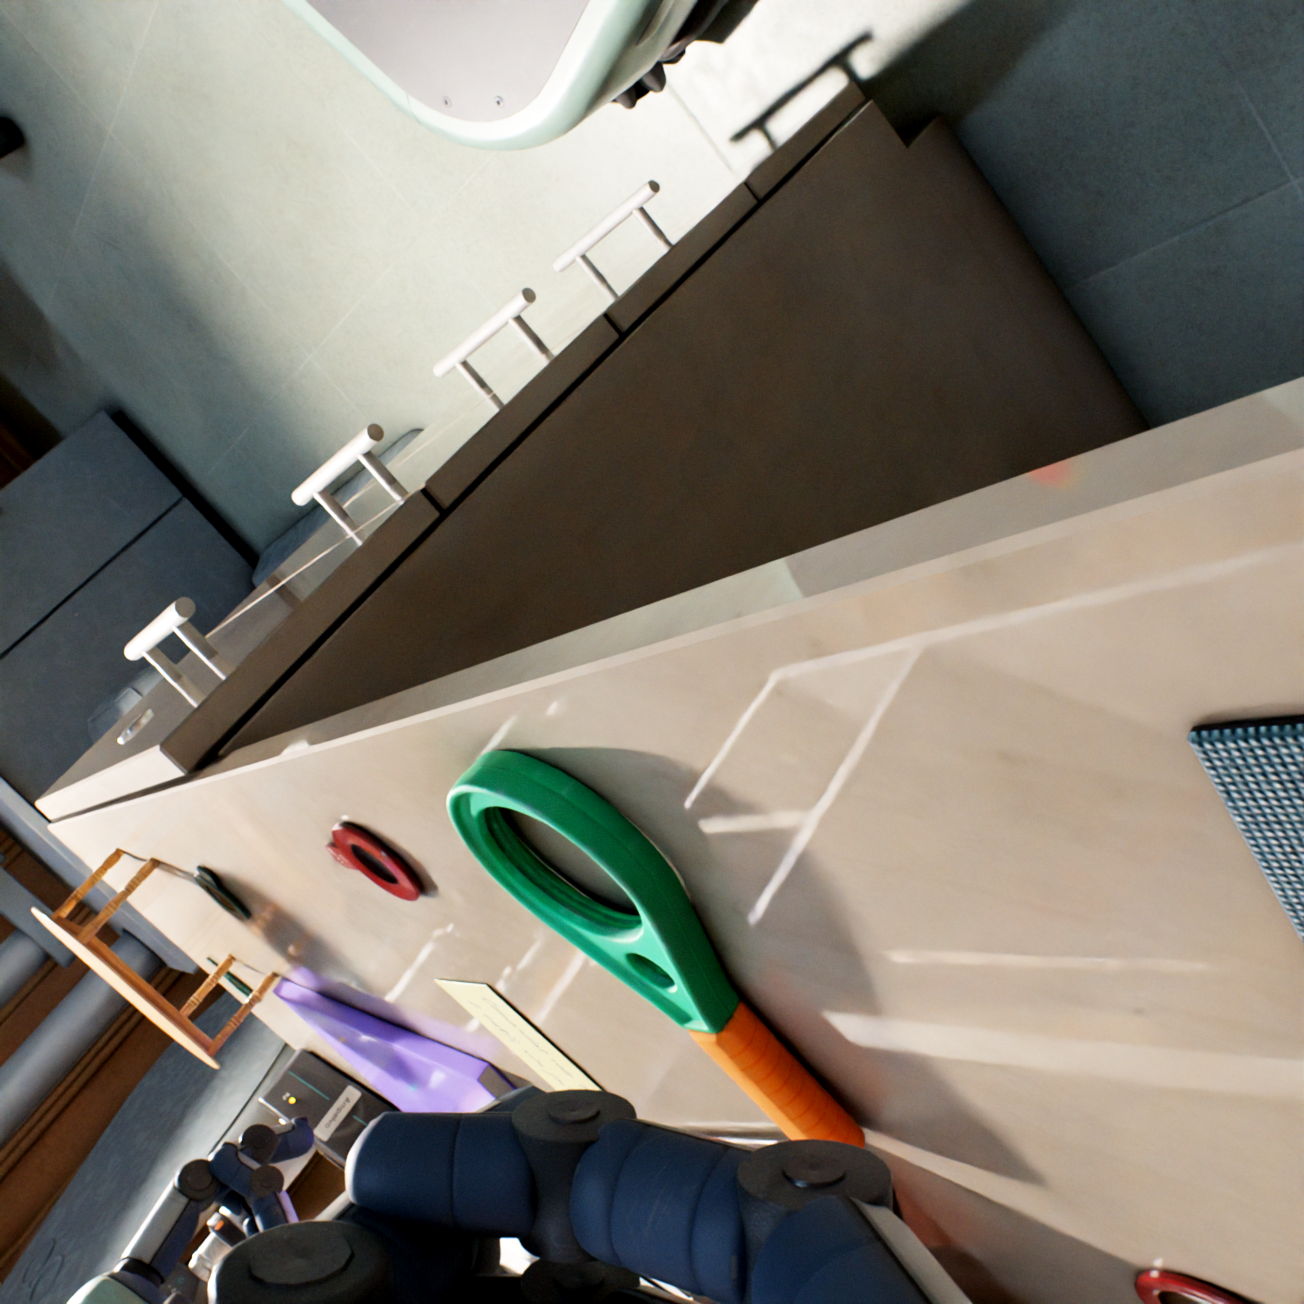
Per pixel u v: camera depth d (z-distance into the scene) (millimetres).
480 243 1281
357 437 735
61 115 1558
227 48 1281
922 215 844
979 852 195
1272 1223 229
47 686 1947
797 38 910
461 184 1233
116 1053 2420
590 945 303
